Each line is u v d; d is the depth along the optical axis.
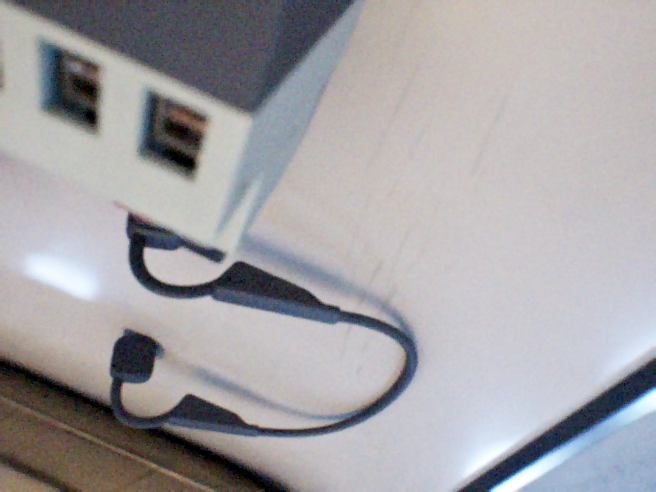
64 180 0.195
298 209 0.168
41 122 0.060
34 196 0.207
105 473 0.285
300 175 0.159
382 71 0.130
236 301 0.159
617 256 0.143
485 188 0.142
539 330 0.170
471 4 0.114
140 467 0.291
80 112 0.071
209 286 0.157
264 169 0.082
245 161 0.060
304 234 0.175
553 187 0.136
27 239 0.229
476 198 0.145
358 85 0.134
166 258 0.207
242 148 0.054
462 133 0.134
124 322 0.250
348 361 0.214
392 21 0.121
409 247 0.164
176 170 0.060
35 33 0.052
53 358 0.302
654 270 0.143
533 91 0.122
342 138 0.146
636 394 0.205
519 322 0.171
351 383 0.224
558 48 0.114
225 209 0.062
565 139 0.127
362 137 0.144
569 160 0.130
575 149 0.128
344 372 0.220
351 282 0.183
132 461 0.293
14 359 0.321
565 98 0.121
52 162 0.064
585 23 0.110
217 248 0.102
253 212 0.097
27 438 0.288
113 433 0.301
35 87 0.057
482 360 0.188
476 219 0.150
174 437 0.323
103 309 0.248
